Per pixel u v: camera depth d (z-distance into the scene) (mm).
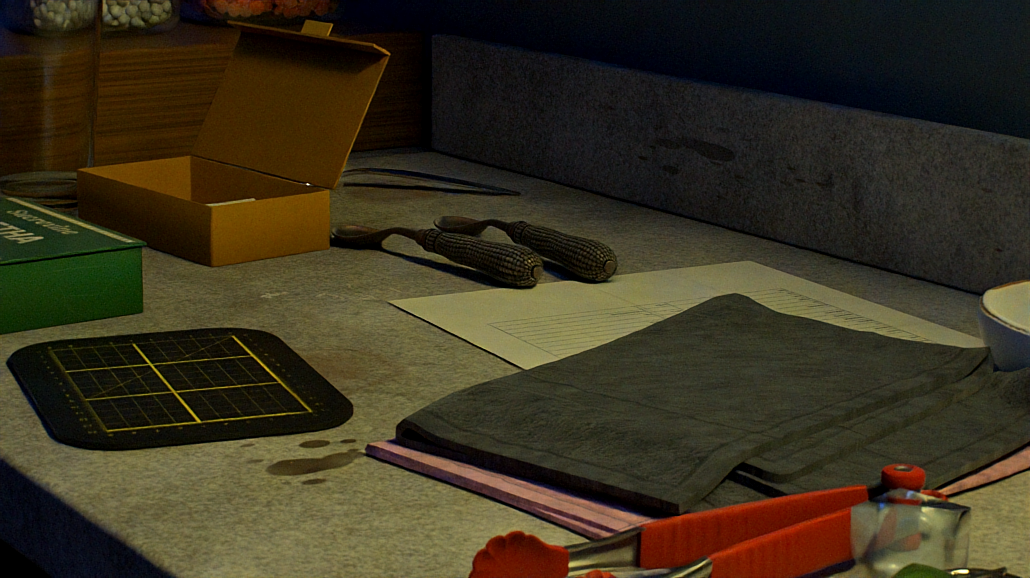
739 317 1008
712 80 1411
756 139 1327
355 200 1441
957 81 1231
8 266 1074
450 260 1229
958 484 848
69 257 1094
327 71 1324
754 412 868
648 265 1255
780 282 1211
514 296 1169
